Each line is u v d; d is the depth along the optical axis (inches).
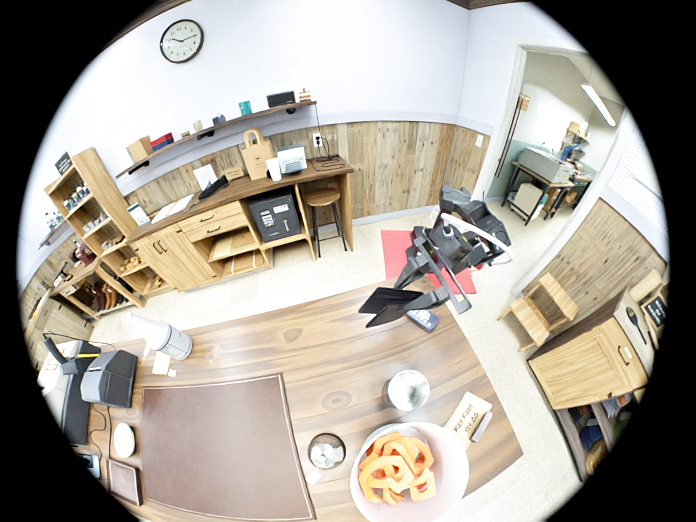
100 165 28.76
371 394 14.50
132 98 23.17
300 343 18.18
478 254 10.11
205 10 15.00
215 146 45.35
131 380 13.34
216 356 17.12
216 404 13.53
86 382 8.21
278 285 68.28
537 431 25.86
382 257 73.97
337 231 83.17
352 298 21.38
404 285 13.13
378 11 25.56
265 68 33.89
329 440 11.04
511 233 79.79
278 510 7.44
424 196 85.46
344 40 32.18
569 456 16.14
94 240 38.96
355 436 12.13
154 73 21.84
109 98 18.58
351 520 7.07
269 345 18.09
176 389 13.99
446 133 61.87
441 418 12.23
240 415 13.07
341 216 78.51
